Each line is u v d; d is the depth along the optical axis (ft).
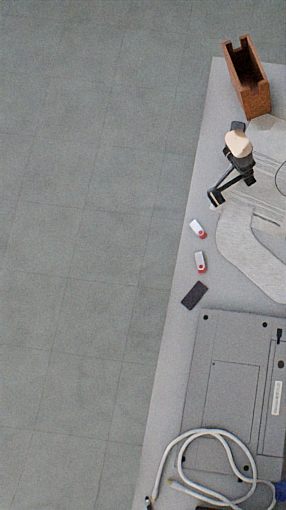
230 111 3.822
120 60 6.832
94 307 5.999
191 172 6.425
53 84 6.745
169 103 6.670
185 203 6.320
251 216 3.590
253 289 3.478
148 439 3.239
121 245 6.188
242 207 3.606
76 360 5.846
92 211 6.299
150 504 3.123
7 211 6.303
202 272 3.479
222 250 3.527
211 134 3.775
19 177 6.416
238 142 2.709
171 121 6.605
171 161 6.464
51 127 6.588
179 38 6.915
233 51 3.480
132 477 5.527
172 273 6.097
